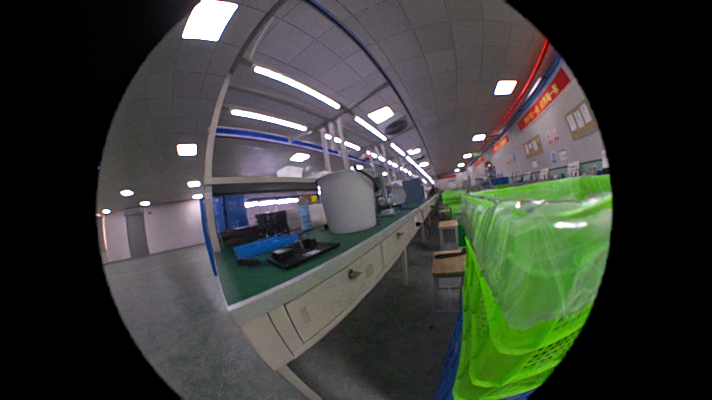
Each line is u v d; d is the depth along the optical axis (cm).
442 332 56.7
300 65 141.6
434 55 125.7
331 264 27.5
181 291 89.5
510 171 367.2
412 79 198.0
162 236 349.7
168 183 262.7
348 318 92.0
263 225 77.1
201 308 75.7
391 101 276.9
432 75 178.1
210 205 46.5
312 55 127.4
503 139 351.1
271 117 113.3
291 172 92.6
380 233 47.0
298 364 47.2
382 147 241.3
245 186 73.8
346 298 29.9
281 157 495.2
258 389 21.2
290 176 92.2
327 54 131.4
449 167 1268.9
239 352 44.0
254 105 195.4
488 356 6.3
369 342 65.0
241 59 38.7
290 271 24.9
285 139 189.1
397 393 25.6
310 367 46.0
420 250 204.9
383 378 36.6
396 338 64.0
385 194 94.8
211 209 46.8
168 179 242.4
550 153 107.9
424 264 157.3
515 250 8.5
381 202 88.7
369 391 29.5
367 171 59.1
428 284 114.9
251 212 964.0
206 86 90.4
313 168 736.6
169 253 334.4
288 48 101.9
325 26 79.0
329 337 72.5
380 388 30.5
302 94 213.3
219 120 183.3
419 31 82.7
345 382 36.3
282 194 1220.7
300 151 487.9
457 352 21.6
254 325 13.0
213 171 389.0
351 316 94.1
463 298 36.9
